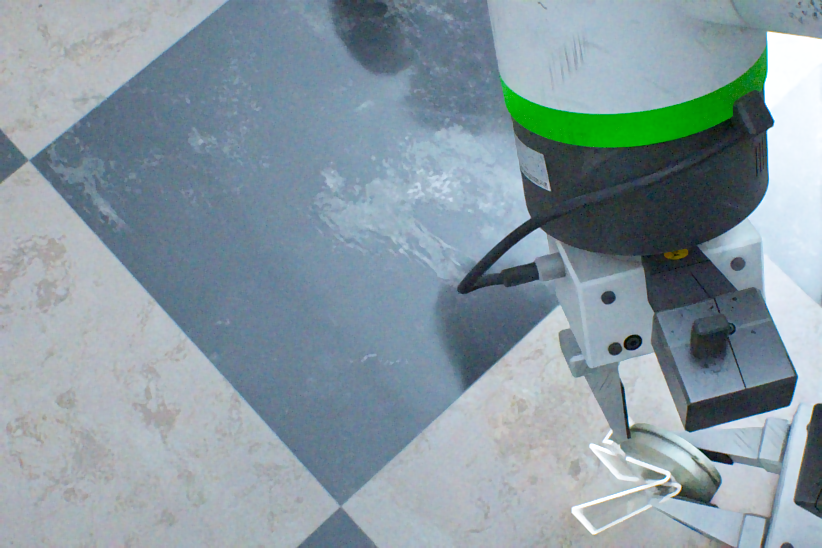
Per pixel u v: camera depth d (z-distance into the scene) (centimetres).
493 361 78.0
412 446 76.5
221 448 76.5
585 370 61.8
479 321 78.7
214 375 77.7
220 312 78.9
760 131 51.6
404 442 76.6
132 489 75.8
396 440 76.6
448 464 76.2
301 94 83.0
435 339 78.4
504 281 59.5
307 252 79.9
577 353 61.5
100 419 77.0
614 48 49.2
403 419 77.0
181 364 77.9
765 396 51.4
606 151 52.0
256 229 80.4
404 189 81.1
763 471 76.0
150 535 75.0
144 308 78.9
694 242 54.2
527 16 50.2
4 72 83.5
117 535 75.0
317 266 79.7
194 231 80.4
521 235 55.8
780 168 81.5
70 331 78.5
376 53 83.8
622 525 75.2
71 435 76.7
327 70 83.5
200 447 76.5
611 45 49.2
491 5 52.4
